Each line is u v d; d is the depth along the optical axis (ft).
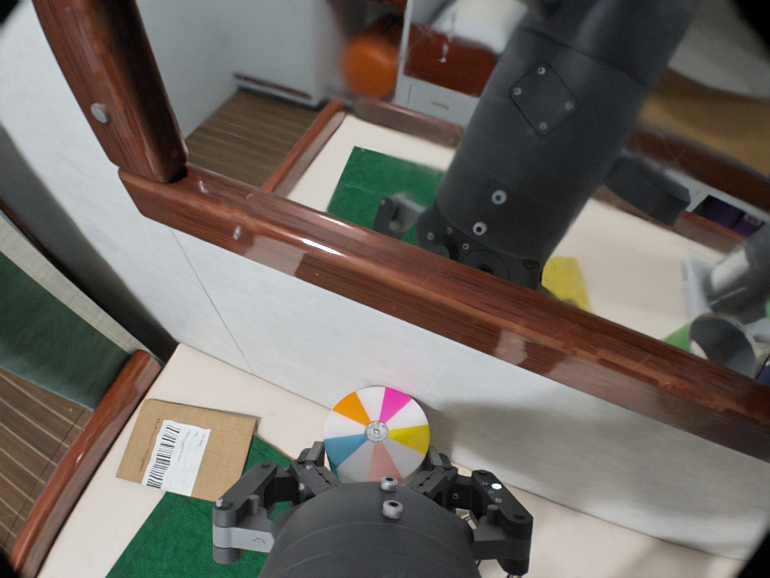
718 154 0.219
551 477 1.017
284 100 0.321
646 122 0.225
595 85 0.221
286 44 0.277
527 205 0.313
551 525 1.201
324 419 1.320
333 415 0.859
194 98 0.356
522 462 0.999
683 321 0.343
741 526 0.829
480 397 0.750
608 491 0.943
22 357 0.865
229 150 0.399
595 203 0.286
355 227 0.423
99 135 0.413
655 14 0.178
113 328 1.139
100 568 1.025
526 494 1.246
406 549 0.320
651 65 0.199
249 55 0.296
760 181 0.218
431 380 0.775
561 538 1.182
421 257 0.421
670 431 0.577
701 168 0.231
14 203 0.944
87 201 0.729
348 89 0.290
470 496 0.672
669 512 0.915
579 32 0.201
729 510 0.764
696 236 0.270
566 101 0.236
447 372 0.714
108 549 1.056
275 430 1.288
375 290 0.455
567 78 0.224
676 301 0.328
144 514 1.120
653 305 0.344
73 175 0.660
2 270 0.738
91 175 0.632
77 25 0.289
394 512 0.370
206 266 0.750
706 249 0.275
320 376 1.060
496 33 0.220
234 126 0.368
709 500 0.754
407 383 0.842
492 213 0.334
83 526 1.078
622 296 0.351
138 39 0.319
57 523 1.043
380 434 0.826
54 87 0.469
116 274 1.056
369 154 0.334
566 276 0.360
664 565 1.143
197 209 0.464
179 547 1.073
